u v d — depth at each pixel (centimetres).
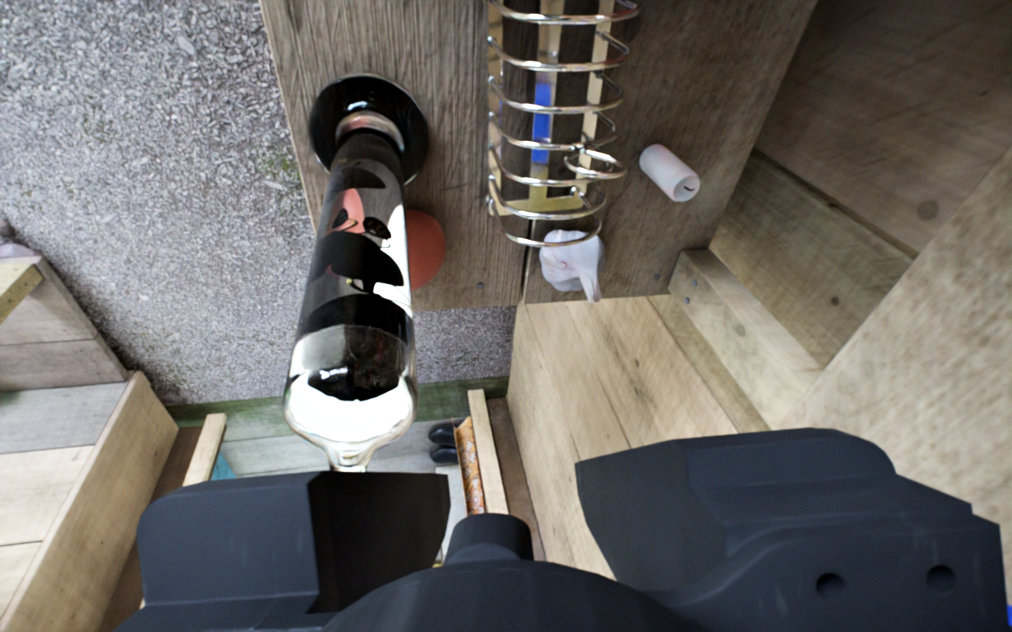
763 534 5.6
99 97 98.6
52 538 109.3
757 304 37.7
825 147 37.7
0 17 87.5
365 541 8.7
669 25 30.4
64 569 112.0
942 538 5.2
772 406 33.6
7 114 98.1
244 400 169.2
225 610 6.9
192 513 7.2
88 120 101.2
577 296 45.7
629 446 78.3
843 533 5.3
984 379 19.3
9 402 137.4
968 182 28.3
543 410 132.0
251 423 178.6
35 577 103.7
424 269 33.9
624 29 30.2
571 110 24.8
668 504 7.6
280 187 117.8
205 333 145.7
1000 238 18.4
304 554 7.1
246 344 151.3
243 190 116.8
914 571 5.2
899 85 31.8
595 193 38.2
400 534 10.3
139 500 142.9
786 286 42.5
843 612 5.3
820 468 6.5
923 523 5.3
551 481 129.3
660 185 34.0
